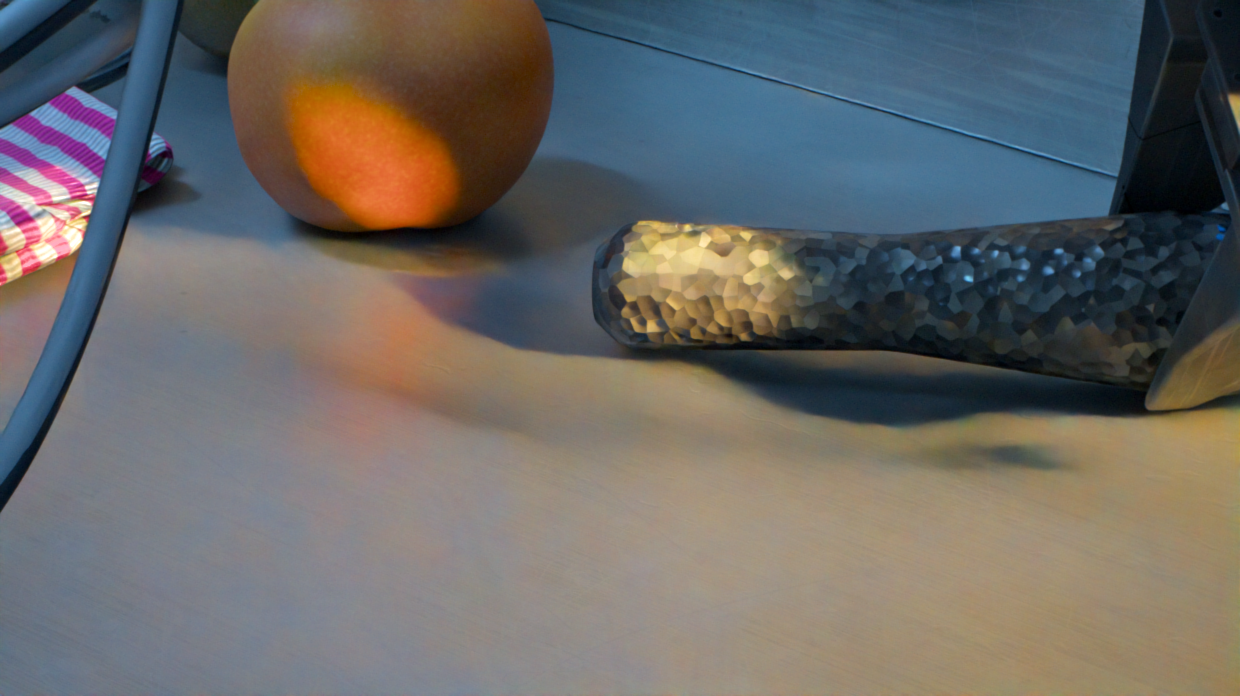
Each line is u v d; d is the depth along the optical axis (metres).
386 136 0.837
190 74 0.995
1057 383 0.797
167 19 0.502
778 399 0.791
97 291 0.511
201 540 0.734
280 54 0.838
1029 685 0.674
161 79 0.508
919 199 0.900
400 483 0.756
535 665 0.684
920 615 0.700
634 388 0.798
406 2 0.839
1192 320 0.735
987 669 0.680
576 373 0.806
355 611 0.705
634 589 0.711
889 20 0.940
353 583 0.716
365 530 0.737
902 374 0.803
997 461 0.762
